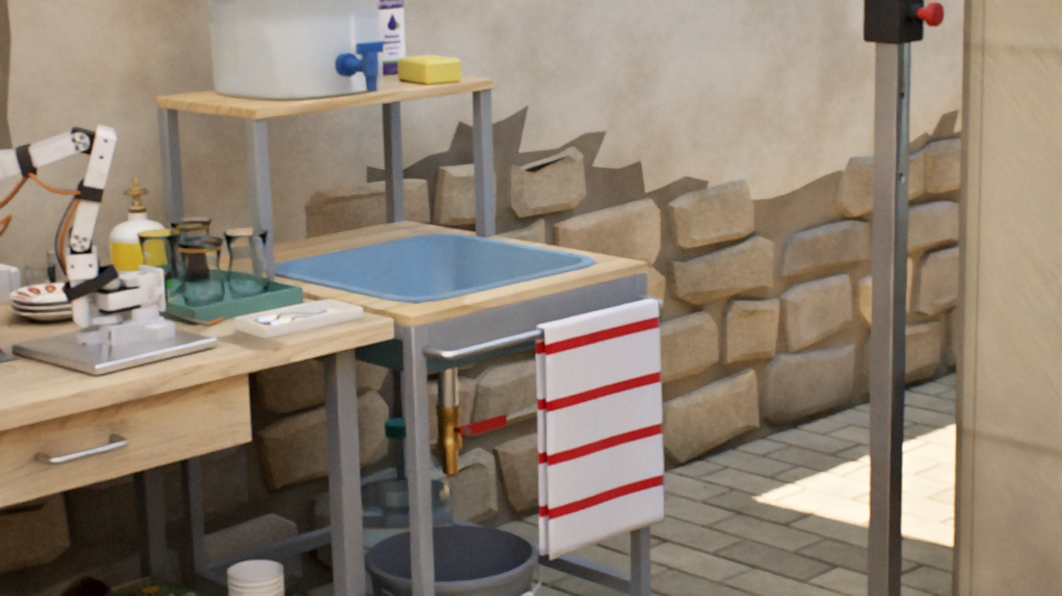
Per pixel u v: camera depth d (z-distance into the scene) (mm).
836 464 3908
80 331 2339
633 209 3702
